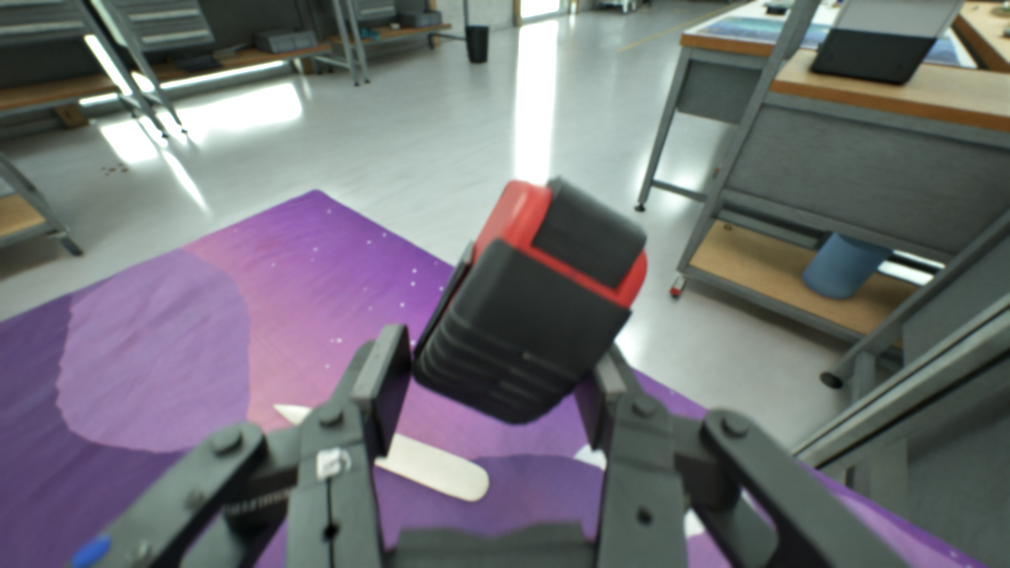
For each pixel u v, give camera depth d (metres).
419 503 0.212
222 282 0.346
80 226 1.711
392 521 0.205
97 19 2.412
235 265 0.364
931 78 0.891
